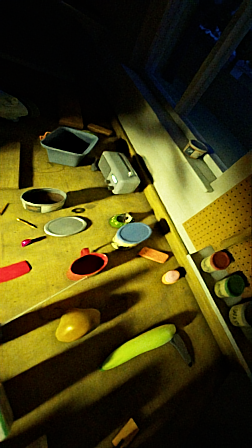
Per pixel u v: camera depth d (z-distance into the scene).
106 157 0.729
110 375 0.413
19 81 0.887
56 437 0.326
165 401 0.437
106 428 0.363
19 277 0.434
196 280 0.647
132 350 0.435
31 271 0.453
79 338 0.397
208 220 0.585
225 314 0.448
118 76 1.035
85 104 1.083
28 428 0.316
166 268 0.672
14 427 0.310
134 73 0.941
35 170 0.634
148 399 0.423
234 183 0.535
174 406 0.440
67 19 1.576
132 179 0.720
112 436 0.360
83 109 1.038
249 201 0.476
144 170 0.881
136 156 0.919
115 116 1.063
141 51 0.914
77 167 0.745
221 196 0.541
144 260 0.644
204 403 0.476
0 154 0.587
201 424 0.730
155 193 0.816
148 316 0.535
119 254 0.607
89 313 0.427
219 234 0.557
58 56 1.352
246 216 0.486
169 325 0.522
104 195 0.730
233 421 0.607
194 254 0.518
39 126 0.773
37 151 0.688
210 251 0.564
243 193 0.487
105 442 0.351
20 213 0.522
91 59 1.335
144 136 0.880
